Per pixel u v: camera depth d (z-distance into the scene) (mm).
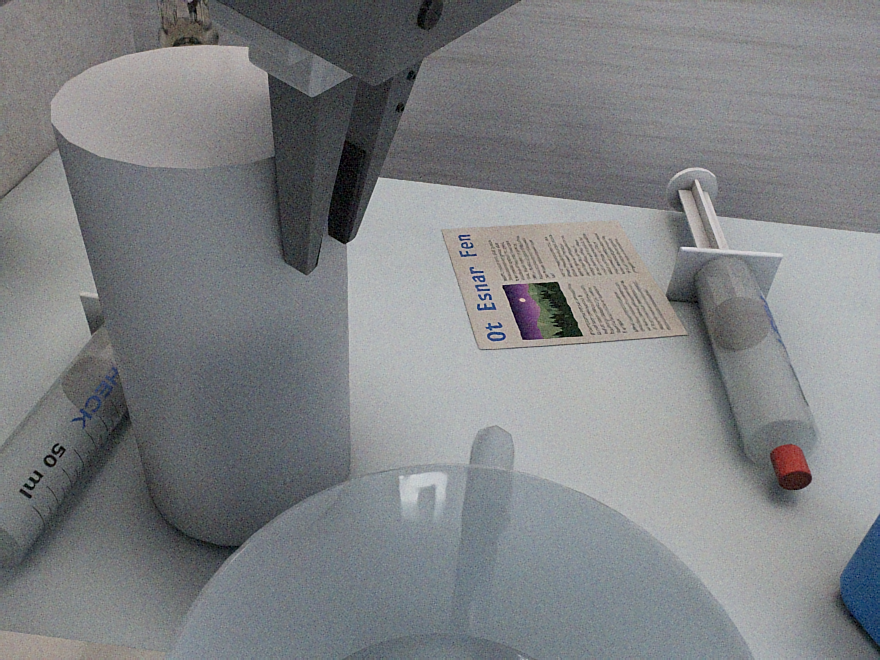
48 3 511
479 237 476
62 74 534
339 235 240
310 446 286
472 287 439
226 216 215
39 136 518
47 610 285
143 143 212
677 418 372
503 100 610
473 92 610
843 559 318
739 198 633
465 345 403
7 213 471
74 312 407
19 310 406
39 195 487
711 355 406
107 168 207
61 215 472
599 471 345
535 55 586
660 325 422
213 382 250
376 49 141
